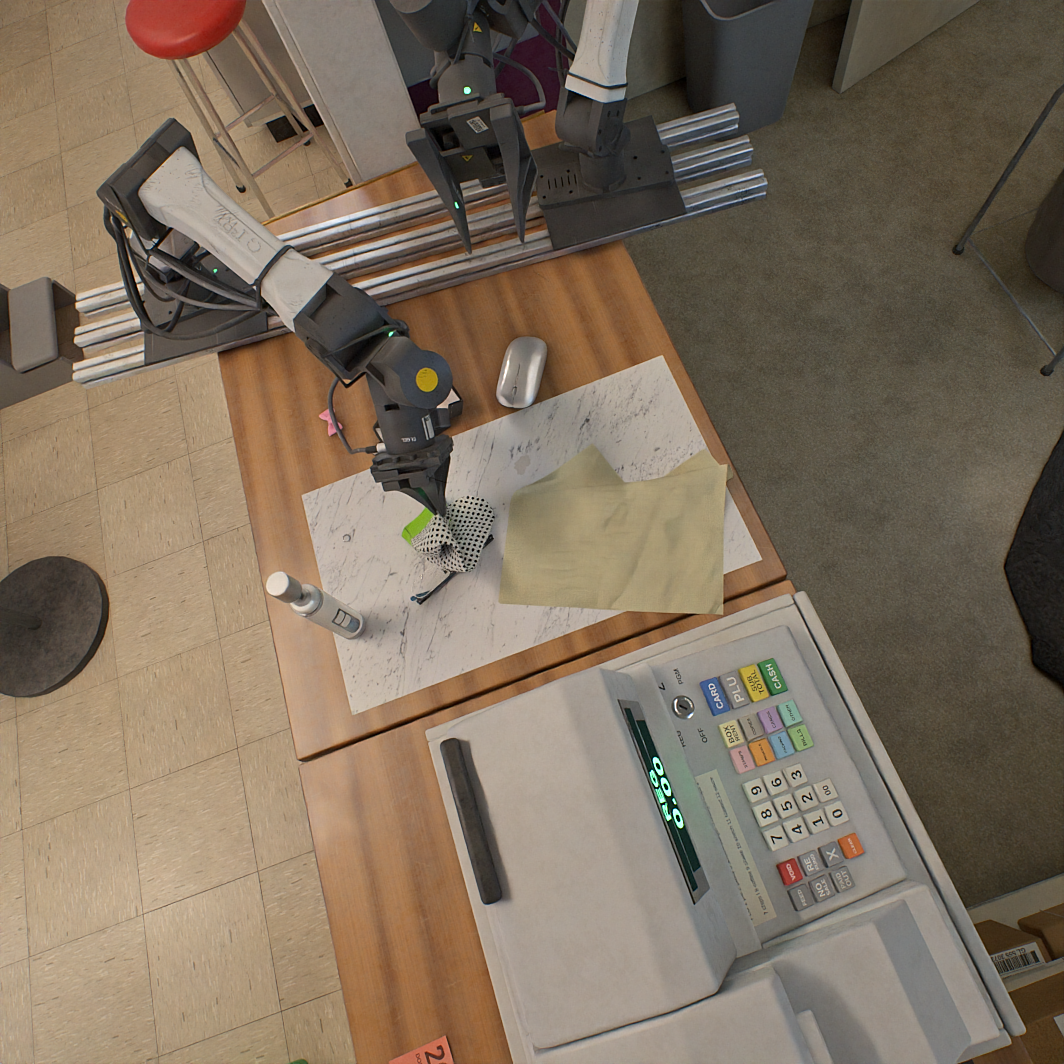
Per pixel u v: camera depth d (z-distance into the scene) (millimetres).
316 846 847
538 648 886
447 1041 759
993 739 1597
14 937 1779
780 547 1816
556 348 1030
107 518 2158
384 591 942
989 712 1617
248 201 2518
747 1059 473
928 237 2053
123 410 2288
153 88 2807
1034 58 2209
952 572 1731
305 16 956
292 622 948
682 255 2162
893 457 1850
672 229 2200
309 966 1654
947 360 1918
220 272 1115
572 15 2099
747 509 905
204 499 2128
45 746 1939
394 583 943
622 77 923
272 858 1748
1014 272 1975
